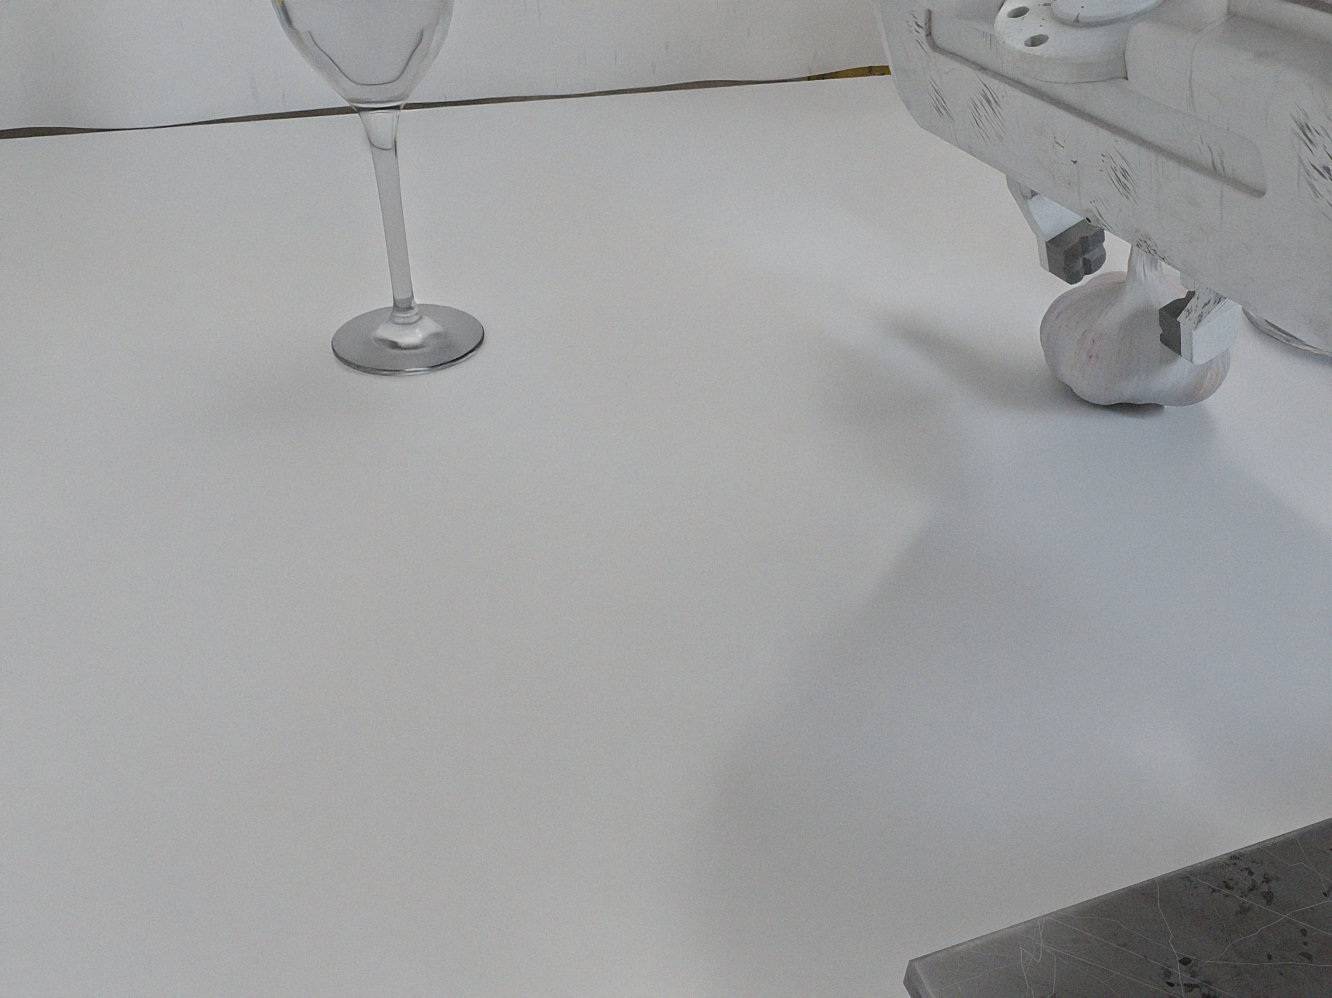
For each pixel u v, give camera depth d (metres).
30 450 0.345
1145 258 0.355
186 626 0.279
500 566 0.302
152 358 0.397
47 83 0.611
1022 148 0.341
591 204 0.538
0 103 0.612
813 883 0.220
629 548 0.309
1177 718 0.259
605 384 0.388
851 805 0.236
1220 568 0.307
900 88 0.390
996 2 0.310
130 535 0.310
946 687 0.266
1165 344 0.347
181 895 0.214
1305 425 0.374
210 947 0.205
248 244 0.488
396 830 0.228
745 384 0.390
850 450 0.355
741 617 0.286
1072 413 0.378
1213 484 0.343
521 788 0.238
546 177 0.570
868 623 0.285
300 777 0.239
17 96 0.614
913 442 0.360
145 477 0.334
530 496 0.330
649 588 0.295
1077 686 0.267
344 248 0.486
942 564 0.306
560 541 0.312
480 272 0.467
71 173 0.560
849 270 0.477
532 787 0.238
